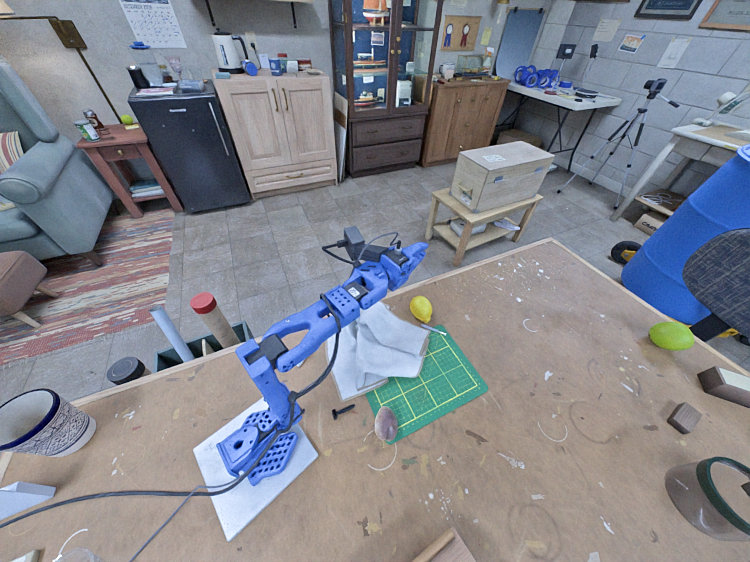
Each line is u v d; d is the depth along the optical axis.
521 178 1.676
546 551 0.400
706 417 0.543
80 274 1.729
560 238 2.221
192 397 0.529
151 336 1.448
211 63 2.067
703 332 1.003
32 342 1.395
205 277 1.760
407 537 0.404
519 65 3.155
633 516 0.432
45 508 0.408
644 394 0.570
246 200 2.317
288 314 1.582
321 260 1.919
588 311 0.722
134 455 0.461
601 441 0.505
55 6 1.630
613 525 0.423
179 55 1.970
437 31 2.216
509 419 0.524
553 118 3.186
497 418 0.525
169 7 1.807
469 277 0.794
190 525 0.404
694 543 0.414
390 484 0.446
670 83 2.286
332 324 0.366
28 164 1.417
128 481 0.437
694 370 0.614
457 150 3.074
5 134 1.620
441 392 0.552
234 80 1.838
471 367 0.593
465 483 0.452
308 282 1.766
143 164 2.289
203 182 2.087
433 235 2.180
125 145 1.867
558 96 2.551
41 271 1.479
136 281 1.707
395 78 2.311
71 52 1.761
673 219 1.470
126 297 1.618
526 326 0.679
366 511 0.422
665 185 2.432
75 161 1.763
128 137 1.870
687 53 2.163
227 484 0.399
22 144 1.690
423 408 0.529
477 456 0.479
